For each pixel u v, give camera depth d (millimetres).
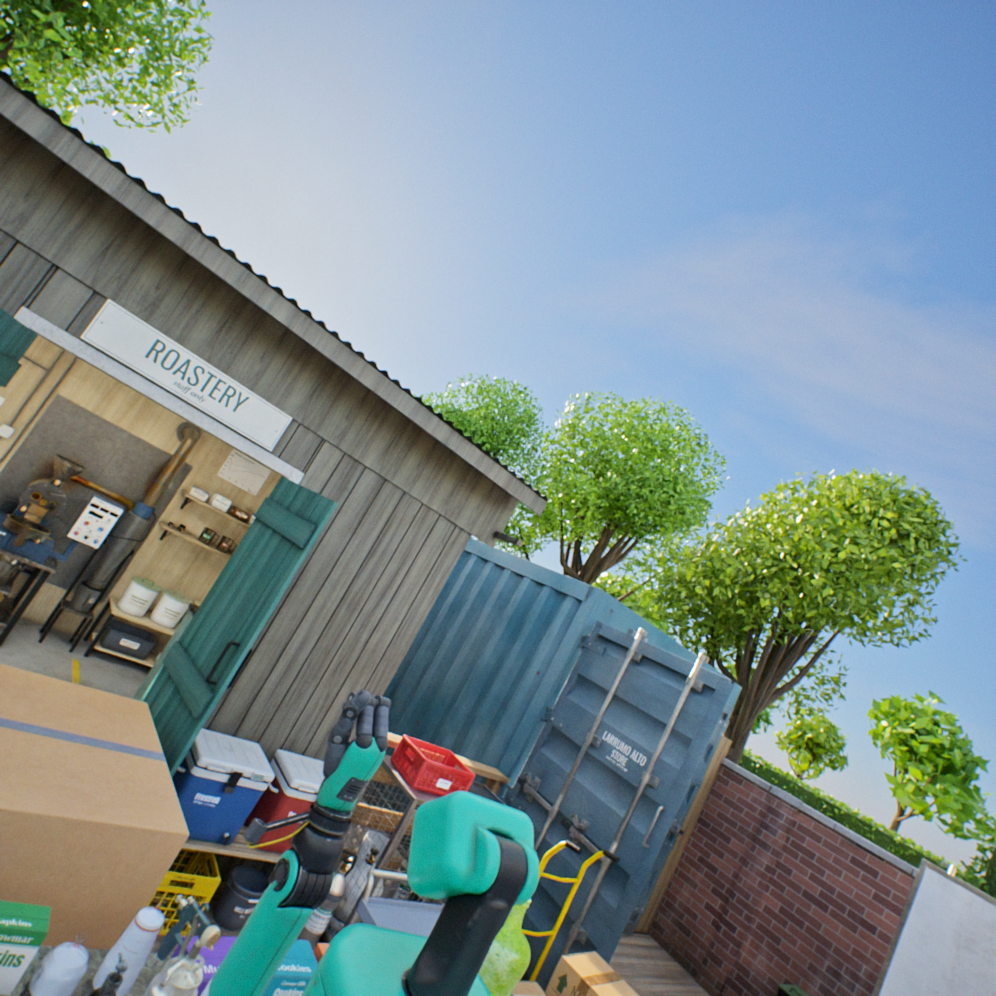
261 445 2934
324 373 3058
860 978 4573
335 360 2817
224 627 2657
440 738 4926
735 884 5391
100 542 4744
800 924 4976
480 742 4652
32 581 4905
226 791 2693
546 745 4252
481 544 5839
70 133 2137
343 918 3126
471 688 4967
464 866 576
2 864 1537
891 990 3033
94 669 4843
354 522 3297
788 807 5405
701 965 5265
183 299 2646
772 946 5030
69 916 1656
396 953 616
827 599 7351
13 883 1560
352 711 868
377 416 3262
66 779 1759
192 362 2703
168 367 2652
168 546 5588
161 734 2555
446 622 5661
